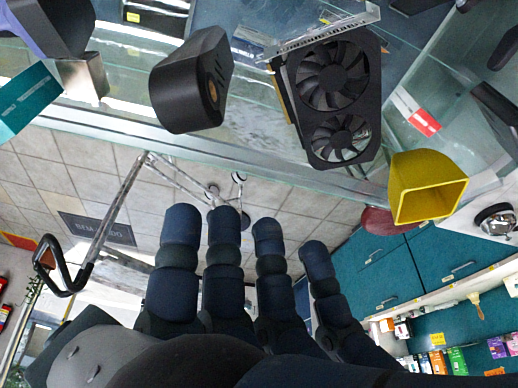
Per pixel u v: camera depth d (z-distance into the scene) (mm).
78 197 1948
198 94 144
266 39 376
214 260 84
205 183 1789
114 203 1040
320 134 285
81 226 2333
